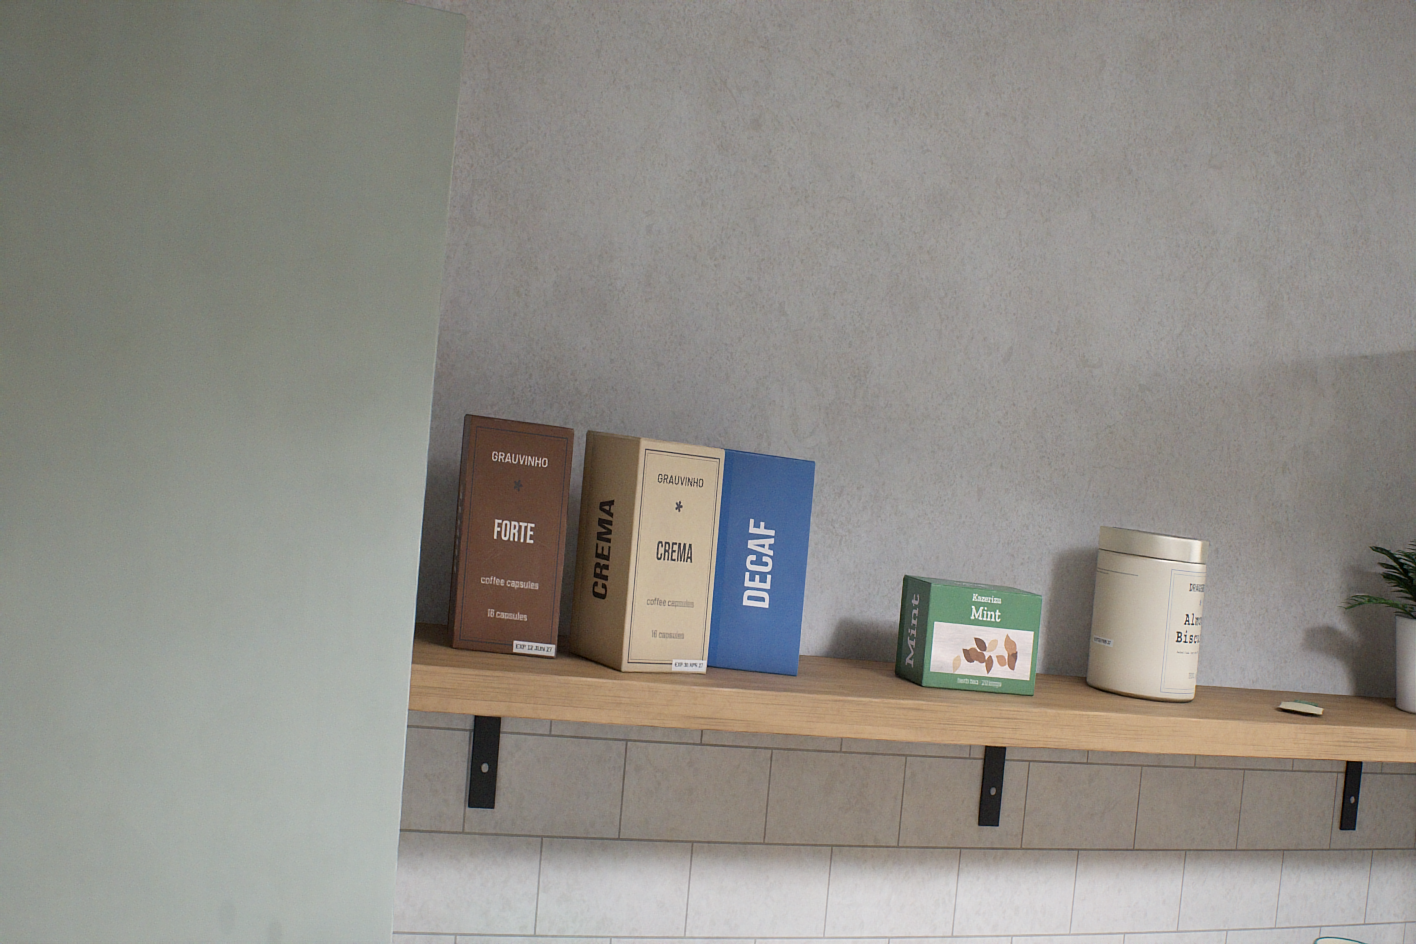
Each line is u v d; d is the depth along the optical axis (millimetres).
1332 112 1749
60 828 937
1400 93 1791
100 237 930
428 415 1016
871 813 1548
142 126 936
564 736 1421
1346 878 1807
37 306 917
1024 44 1582
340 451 995
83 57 920
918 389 1553
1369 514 1800
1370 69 1770
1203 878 1718
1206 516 1702
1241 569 1726
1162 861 1694
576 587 1302
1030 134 1589
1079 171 1615
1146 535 1502
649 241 1437
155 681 956
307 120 975
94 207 927
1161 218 1659
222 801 976
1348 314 1772
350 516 999
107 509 940
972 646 1405
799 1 1482
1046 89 1595
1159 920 1697
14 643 921
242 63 958
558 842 1423
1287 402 1741
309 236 980
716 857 1485
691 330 1457
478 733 1385
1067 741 1362
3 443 913
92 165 926
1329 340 1762
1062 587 1632
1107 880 1665
